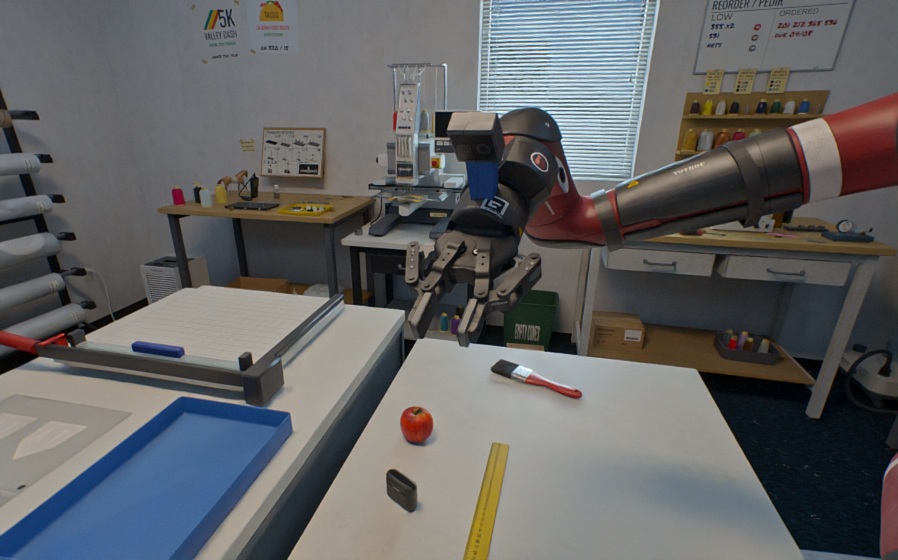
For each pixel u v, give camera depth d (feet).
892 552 1.429
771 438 6.966
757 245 6.530
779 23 7.170
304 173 9.558
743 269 6.789
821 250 6.370
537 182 1.488
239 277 10.234
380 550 2.205
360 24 8.603
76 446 2.507
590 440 2.950
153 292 9.430
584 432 3.024
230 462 2.377
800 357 8.844
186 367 2.886
